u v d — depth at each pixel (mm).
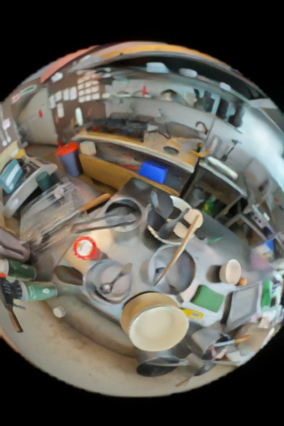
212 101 411
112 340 213
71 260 347
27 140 3078
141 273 350
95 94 822
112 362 121
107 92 776
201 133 851
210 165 997
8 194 340
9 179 314
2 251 157
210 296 288
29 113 1226
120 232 325
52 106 1064
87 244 277
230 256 387
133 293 315
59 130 1777
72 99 922
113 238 404
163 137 934
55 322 187
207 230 446
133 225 434
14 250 238
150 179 1001
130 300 302
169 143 857
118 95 668
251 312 189
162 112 822
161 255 384
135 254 381
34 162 484
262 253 817
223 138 732
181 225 364
